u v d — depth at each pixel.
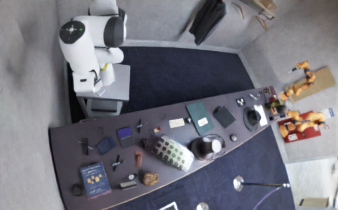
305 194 3.360
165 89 2.397
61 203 0.665
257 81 3.688
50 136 0.822
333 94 2.029
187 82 2.668
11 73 0.427
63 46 0.281
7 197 0.264
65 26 0.273
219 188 2.140
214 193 2.070
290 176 3.205
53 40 1.161
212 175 2.177
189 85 2.662
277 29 2.843
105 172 0.849
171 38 2.603
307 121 1.489
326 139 2.231
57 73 1.277
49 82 0.980
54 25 1.187
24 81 0.548
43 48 0.863
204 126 1.297
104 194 0.772
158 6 1.804
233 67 3.623
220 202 2.051
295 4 2.238
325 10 1.758
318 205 2.483
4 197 0.251
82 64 0.346
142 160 0.980
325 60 2.059
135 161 0.957
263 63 3.416
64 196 0.686
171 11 1.961
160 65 2.544
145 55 2.486
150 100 2.203
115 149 0.931
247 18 2.527
